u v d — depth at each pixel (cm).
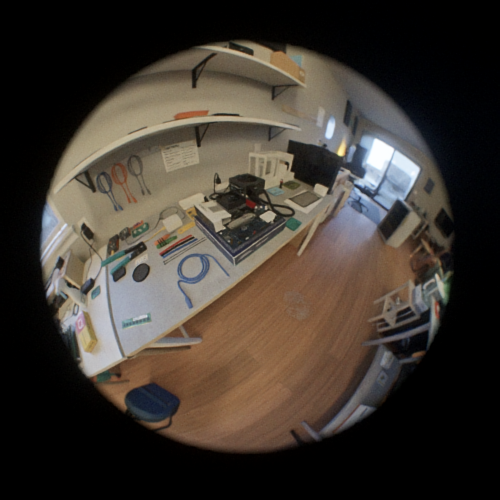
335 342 77.5
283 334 86.5
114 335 20.7
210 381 60.4
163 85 18.7
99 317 22.2
